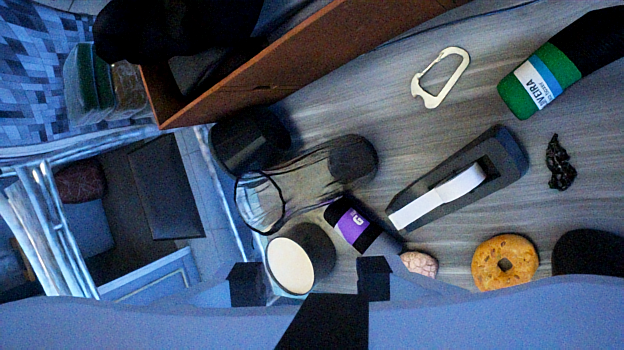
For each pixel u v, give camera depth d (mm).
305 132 507
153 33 296
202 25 276
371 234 434
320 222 530
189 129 1742
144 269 1755
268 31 335
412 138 414
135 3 328
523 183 350
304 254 488
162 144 1913
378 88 424
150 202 2156
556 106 308
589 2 278
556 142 308
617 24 244
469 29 346
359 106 445
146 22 305
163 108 443
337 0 252
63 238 762
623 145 285
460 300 62
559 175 313
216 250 1852
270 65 338
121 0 318
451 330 52
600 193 300
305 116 500
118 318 58
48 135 1415
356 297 65
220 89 357
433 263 420
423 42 380
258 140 450
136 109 1566
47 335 52
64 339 50
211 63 381
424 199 371
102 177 2518
